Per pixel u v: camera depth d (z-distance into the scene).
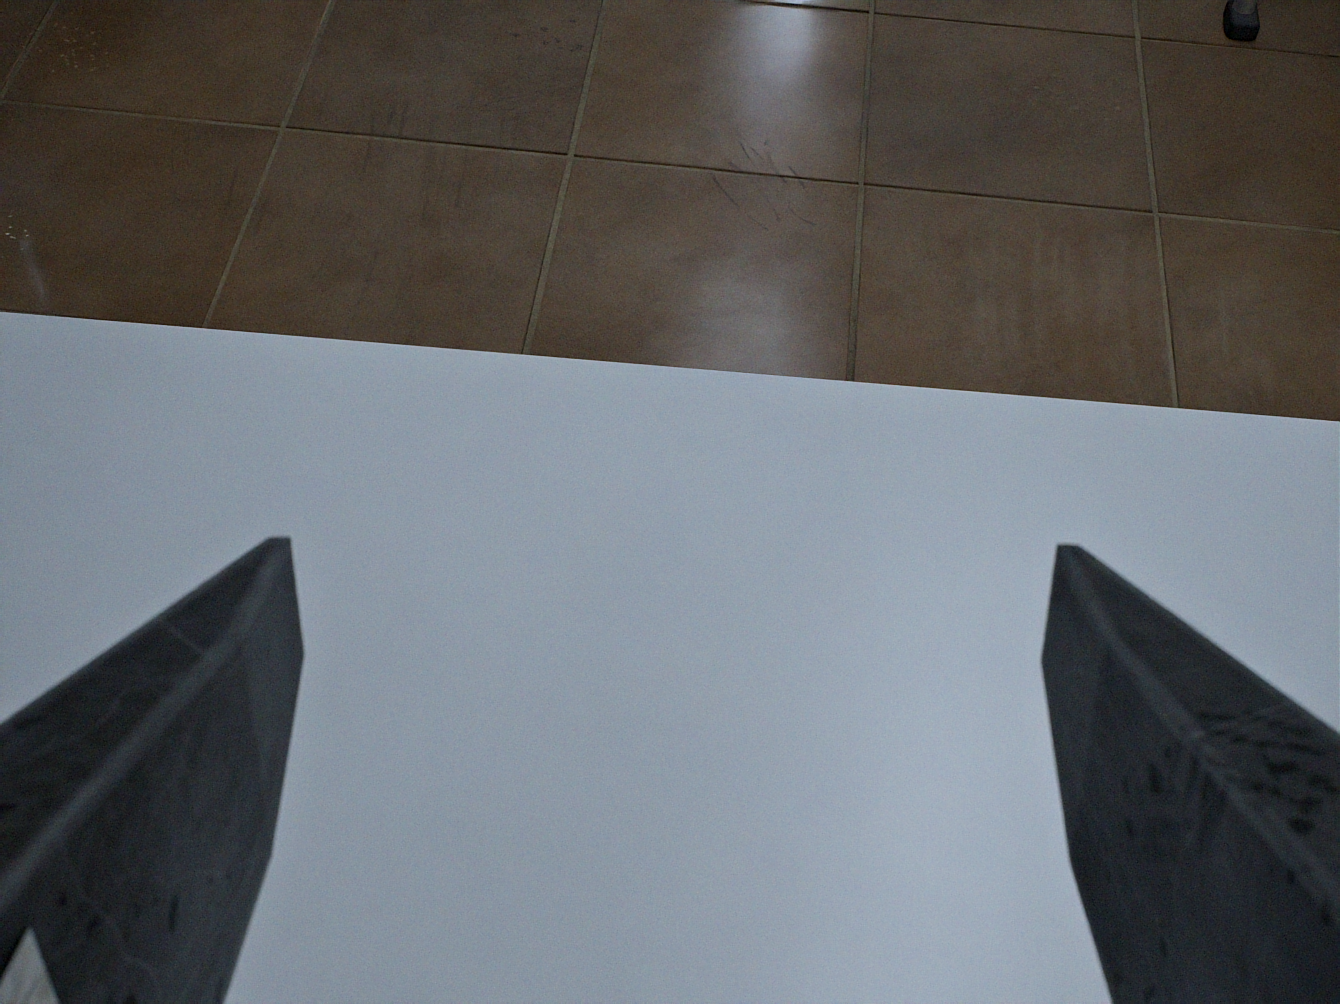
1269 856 0.090
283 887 0.503
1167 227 1.806
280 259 1.726
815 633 0.567
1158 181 1.853
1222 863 0.095
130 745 0.096
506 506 0.596
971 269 1.754
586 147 1.852
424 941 0.494
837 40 1.990
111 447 0.606
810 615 0.571
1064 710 0.122
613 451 0.613
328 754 0.531
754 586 0.578
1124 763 0.108
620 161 1.844
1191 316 1.722
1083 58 1.985
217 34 1.954
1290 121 1.926
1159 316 1.720
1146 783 0.105
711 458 0.613
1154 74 1.972
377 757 0.531
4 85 1.886
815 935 0.499
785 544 0.590
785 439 0.620
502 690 0.548
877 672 0.558
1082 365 1.673
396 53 1.944
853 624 0.569
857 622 0.570
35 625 0.557
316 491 0.597
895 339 1.686
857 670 0.558
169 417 0.616
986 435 0.625
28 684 0.543
